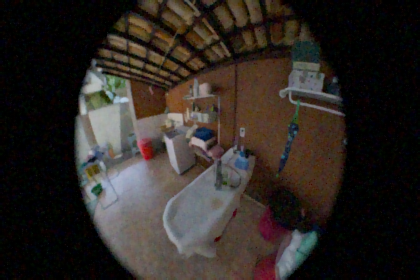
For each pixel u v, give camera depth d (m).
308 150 0.617
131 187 1.529
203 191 0.690
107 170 1.835
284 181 0.890
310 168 0.618
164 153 3.005
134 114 2.245
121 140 2.849
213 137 1.553
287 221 0.538
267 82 0.779
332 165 0.415
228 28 0.628
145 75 1.898
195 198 0.630
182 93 2.054
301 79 0.411
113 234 0.619
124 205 1.111
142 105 2.410
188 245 0.342
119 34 0.469
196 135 1.551
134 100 2.151
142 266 0.474
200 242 0.361
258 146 1.079
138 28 0.567
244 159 1.031
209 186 0.736
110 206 0.971
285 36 0.487
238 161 1.024
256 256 0.646
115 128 2.547
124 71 1.386
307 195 0.661
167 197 1.484
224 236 0.935
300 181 0.725
